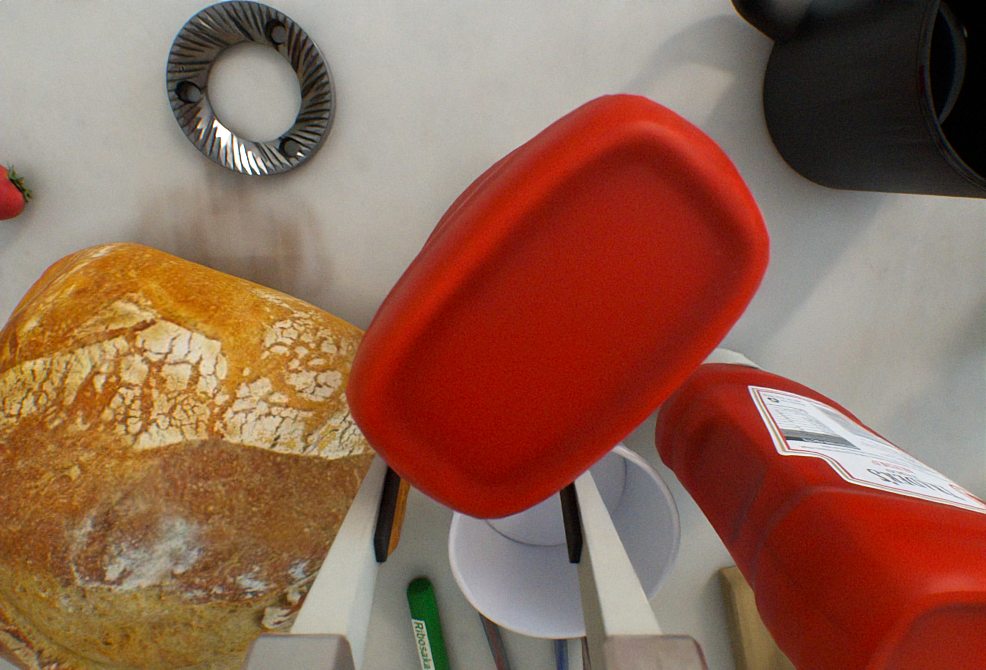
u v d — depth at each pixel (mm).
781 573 137
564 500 121
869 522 127
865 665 116
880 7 169
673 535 232
